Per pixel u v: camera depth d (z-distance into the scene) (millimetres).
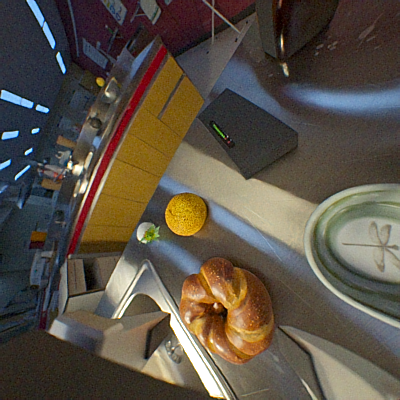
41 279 1528
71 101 6434
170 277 204
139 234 230
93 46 3820
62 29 3512
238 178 171
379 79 98
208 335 118
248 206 154
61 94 6030
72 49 4536
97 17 2687
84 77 5916
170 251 218
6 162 3550
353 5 125
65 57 4621
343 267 85
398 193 70
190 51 2503
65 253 1339
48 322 2519
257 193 151
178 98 1308
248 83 197
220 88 238
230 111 178
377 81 99
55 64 4075
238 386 109
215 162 203
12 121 3055
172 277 201
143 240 233
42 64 3299
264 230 137
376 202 80
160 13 2053
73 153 1414
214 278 125
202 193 204
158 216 262
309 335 52
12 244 4778
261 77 183
